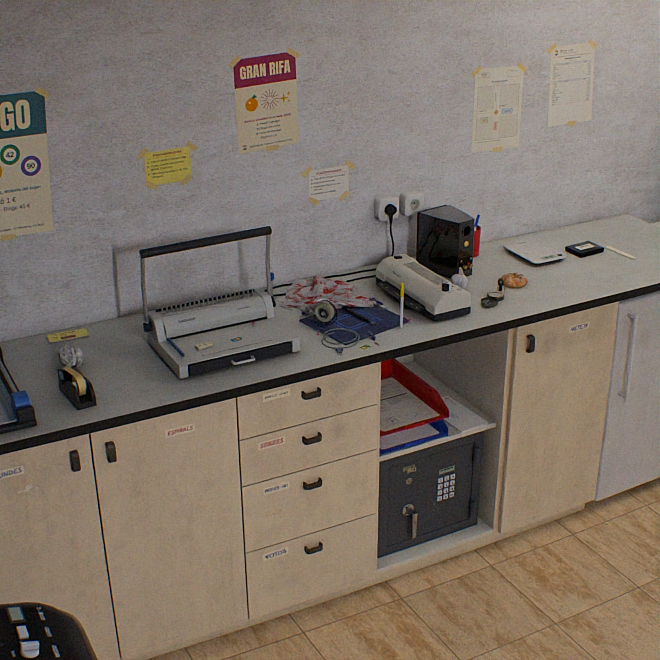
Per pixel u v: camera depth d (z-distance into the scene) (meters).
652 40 4.002
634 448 3.920
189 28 3.137
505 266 3.734
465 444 3.570
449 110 3.681
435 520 3.636
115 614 3.058
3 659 1.573
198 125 3.268
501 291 3.535
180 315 3.129
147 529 3.002
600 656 3.227
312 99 3.419
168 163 3.267
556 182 4.028
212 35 3.180
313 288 3.518
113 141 3.158
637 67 4.015
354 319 3.330
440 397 3.476
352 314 3.357
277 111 3.376
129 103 3.137
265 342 3.087
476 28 3.609
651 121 4.150
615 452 3.874
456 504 3.655
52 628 1.672
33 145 3.044
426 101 3.624
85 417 2.794
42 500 2.808
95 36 3.012
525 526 3.839
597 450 3.797
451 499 3.635
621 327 3.642
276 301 3.470
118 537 2.966
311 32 3.329
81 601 2.985
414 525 3.525
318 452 3.190
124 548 2.989
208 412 2.956
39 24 2.921
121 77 3.096
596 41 3.874
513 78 3.757
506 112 3.797
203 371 2.996
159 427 2.899
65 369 2.909
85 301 3.305
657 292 3.688
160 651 3.255
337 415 3.173
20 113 2.991
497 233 3.982
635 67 4.010
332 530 3.332
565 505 3.825
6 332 3.216
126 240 3.296
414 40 3.513
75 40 2.988
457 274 3.548
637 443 3.918
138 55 3.095
